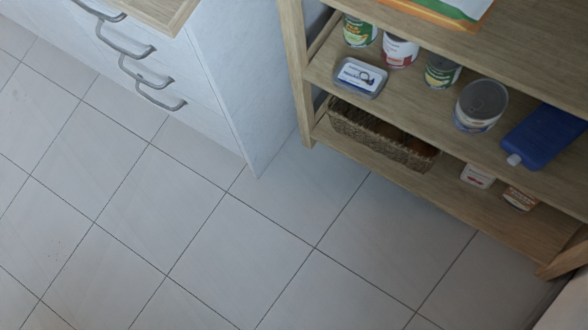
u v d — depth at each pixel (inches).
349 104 62.40
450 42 34.47
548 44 32.61
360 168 65.74
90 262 75.71
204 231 70.97
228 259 69.34
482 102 42.68
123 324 72.68
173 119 74.89
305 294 65.58
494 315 58.75
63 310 75.93
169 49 46.16
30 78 83.92
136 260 73.49
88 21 54.28
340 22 50.31
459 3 32.25
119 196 75.79
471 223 56.62
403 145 54.44
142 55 48.46
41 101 82.58
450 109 46.04
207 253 70.37
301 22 44.47
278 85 57.11
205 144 72.78
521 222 55.12
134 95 77.48
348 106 62.38
